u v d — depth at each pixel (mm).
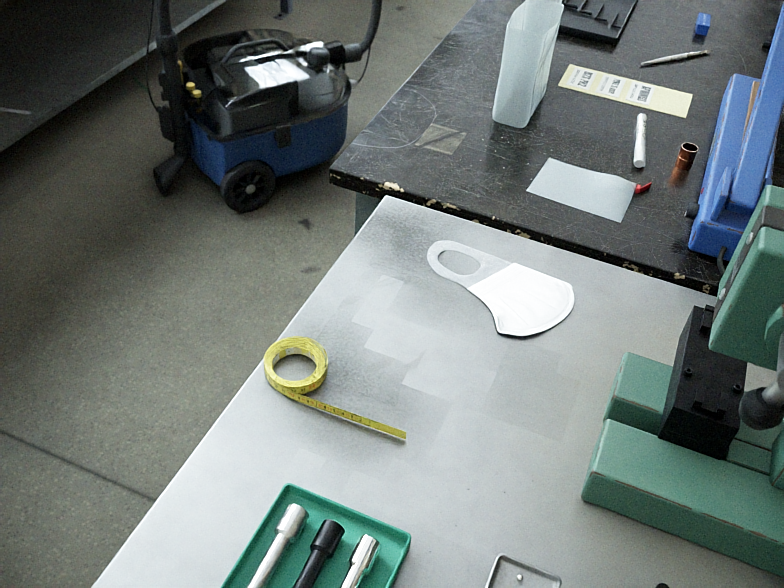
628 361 821
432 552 704
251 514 721
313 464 764
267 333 1968
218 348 1921
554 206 1094
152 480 1644
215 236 2227
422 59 3079
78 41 2631
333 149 2388
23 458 1663
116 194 2339
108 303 2010
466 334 904
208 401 1802
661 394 791
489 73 1364
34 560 1502
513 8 1568
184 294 2050
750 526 687
